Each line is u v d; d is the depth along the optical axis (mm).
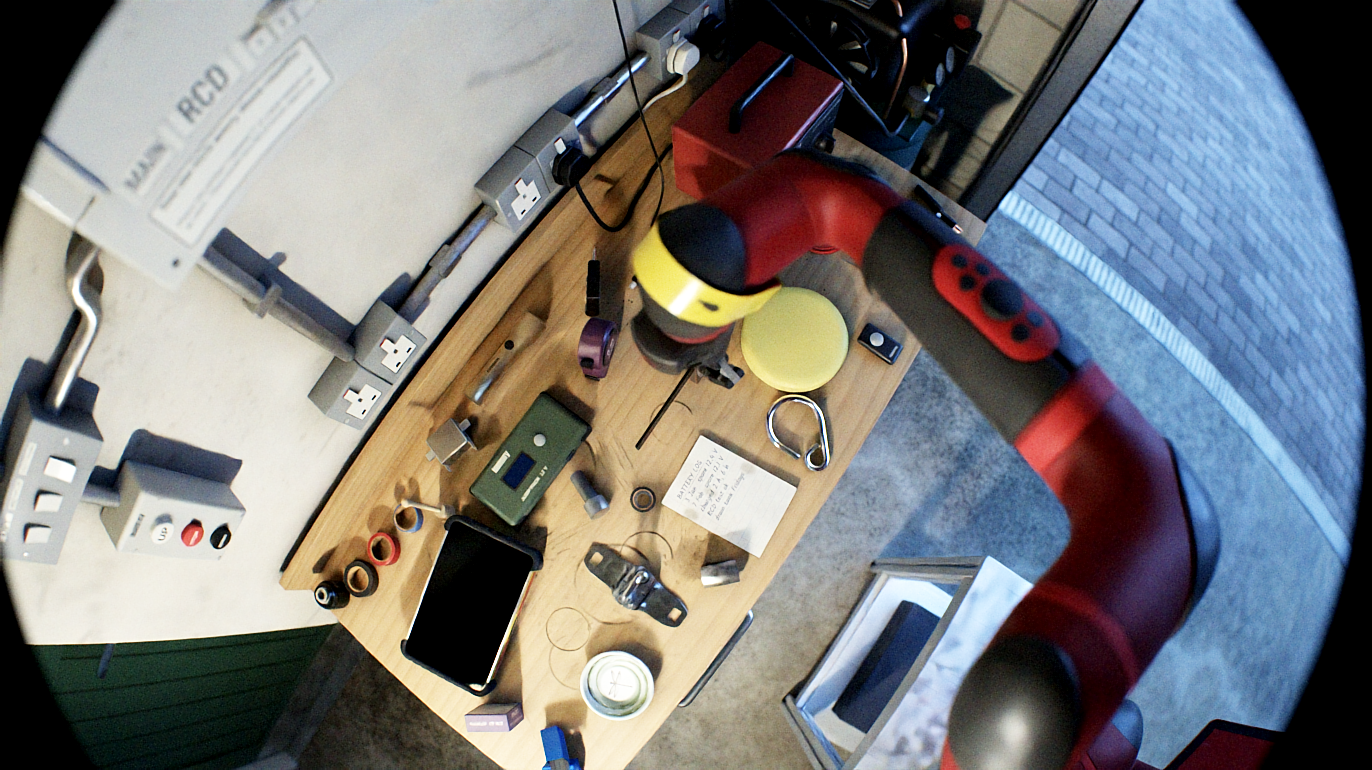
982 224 896
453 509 814
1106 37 818
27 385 263
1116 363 1644
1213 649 1383
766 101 770
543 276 897
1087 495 333
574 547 802
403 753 1452
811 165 461
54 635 350
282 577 733
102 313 302
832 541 1564
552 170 732
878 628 1363
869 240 438
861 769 811
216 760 1059
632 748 734
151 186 240
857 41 820
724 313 477
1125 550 284
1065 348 351
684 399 844
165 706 813
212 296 426
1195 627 1413
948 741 336
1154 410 1600
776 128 757
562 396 852
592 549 798
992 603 863
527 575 762
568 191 852
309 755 1444
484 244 783
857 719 1220
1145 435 317
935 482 1588
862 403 833
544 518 813
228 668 998
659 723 742
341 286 584
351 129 465
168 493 428
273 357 544
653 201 921
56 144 160
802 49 914
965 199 1509
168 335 397
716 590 782
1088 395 337
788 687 1477
